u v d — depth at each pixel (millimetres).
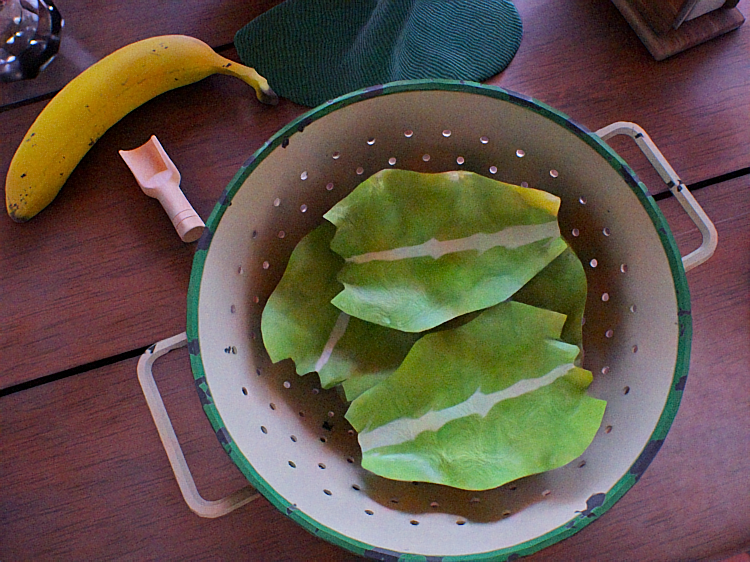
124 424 309
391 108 262
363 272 259
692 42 363
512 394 240
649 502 292
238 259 254
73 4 393
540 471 220
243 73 353
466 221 258
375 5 375
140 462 303
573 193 265
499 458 231
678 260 225
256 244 264
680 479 295
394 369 256
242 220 251
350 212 256
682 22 366
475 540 209
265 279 273
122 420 310
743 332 316
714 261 328
